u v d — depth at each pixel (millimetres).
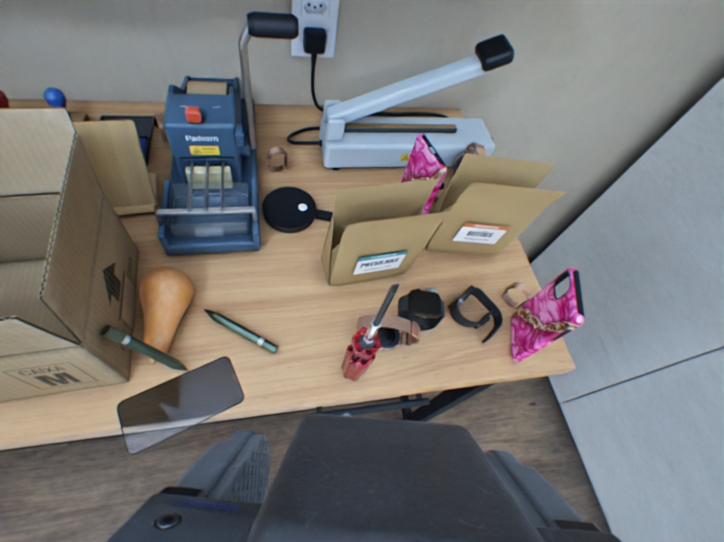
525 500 98
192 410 475
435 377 541
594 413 1233
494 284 636
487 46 597
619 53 815
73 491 1125
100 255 434
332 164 698
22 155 411
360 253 500
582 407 1280
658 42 806
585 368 1258
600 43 787
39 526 1074
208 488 93
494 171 531
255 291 569
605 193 1143
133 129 552
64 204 345
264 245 612
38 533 1066
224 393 490
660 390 1014
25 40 622
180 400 479
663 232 981
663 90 922
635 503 1107
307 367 523
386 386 524
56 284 320
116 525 1099
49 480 1130
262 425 1286
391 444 59
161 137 699
